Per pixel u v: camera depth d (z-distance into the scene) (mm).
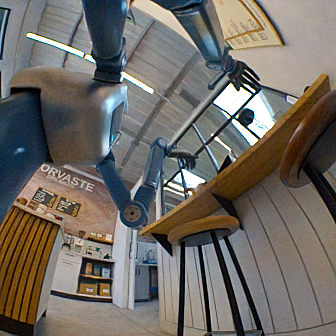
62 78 264
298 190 475
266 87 866
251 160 561
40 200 2340
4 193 183
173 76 2404
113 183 552
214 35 188
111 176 572
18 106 189
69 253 1771
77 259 1794
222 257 333
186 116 3104
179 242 481
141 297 1936
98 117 341
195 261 855
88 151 400
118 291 1635
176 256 1046
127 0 104
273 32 304
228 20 441
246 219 686
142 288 2093
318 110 131
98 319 780
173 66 2272
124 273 1775
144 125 2748
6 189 190
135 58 2095
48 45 1442
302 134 168
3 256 356
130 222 451
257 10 247
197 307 613
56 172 3086
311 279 245
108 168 597
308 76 357
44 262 536
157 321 899
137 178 4650
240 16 352
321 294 171
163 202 1726
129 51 1956
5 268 324
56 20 1109
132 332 615
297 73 416
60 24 1214
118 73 430
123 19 145
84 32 1502
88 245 2516
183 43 1918
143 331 650
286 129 434
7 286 268
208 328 294
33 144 279
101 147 432
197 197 746
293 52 321
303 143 171
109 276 2201
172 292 853
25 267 426
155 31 1703
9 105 164
